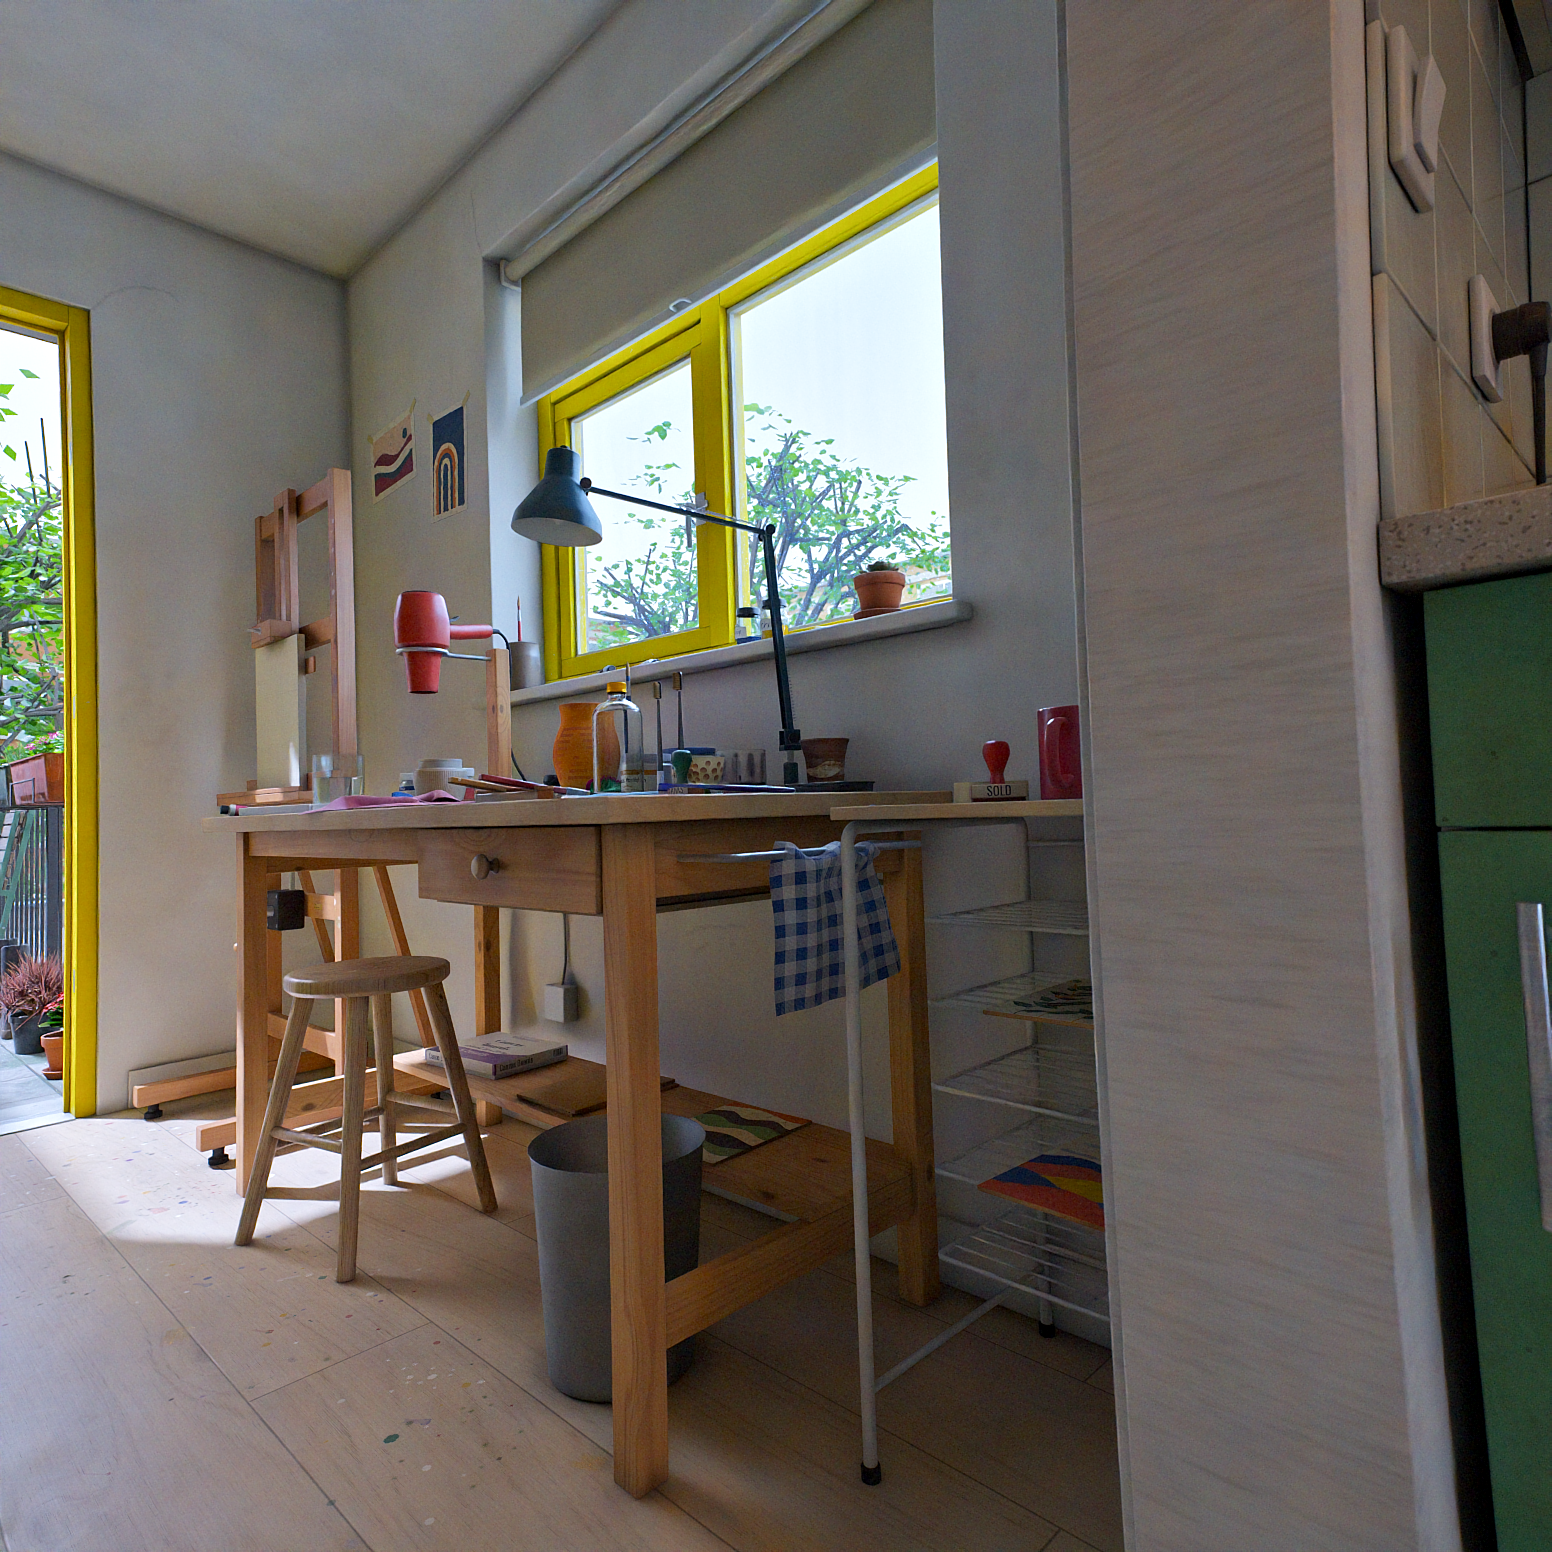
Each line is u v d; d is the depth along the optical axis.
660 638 2.278
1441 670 0.581
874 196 1.732
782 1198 1.330
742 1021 1.841
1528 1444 0.555
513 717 2.430
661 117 2.065
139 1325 1.487
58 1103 2.710
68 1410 1.284
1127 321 0.628
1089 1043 1.351
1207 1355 0.591
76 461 2.632
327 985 1.679
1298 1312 0.556
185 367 2.811
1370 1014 0.531
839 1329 1.388
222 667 2.832
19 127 2.474
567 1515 1.048
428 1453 1.158
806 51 1.832
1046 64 1.411
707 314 2.148
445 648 1.768
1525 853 0.553
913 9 1.686
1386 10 0.613
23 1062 3.211
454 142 2.533
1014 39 1.448
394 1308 1.496
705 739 1.920
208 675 2.805
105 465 2.661
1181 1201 0.601
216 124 2.462
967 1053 1.490
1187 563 0.599
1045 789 1.027
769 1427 1.179
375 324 2.995
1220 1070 0.585
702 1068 1.920
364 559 3.054
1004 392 1.452
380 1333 1.426
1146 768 0.616
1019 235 1.438
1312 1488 0.552
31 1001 3.360
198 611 2.796
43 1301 1.580
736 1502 1.057
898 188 1.784
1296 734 0.556
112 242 2.706
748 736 1.834
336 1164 2.127
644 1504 1.060
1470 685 0.571
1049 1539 0.996
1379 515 0.594
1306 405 0.555
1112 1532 1.004
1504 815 0.560
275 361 2.984
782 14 1.817
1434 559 0.565
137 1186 2.055
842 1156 1.480
